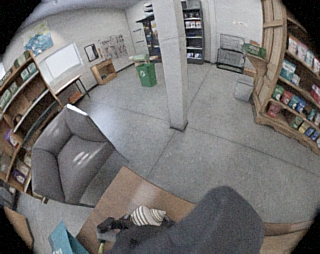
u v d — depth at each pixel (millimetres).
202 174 883
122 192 249
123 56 3759
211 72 2437
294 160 582
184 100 976
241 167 826
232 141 1037
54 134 659
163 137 1240
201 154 1018
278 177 592
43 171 388
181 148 1105
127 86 2497
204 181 836
